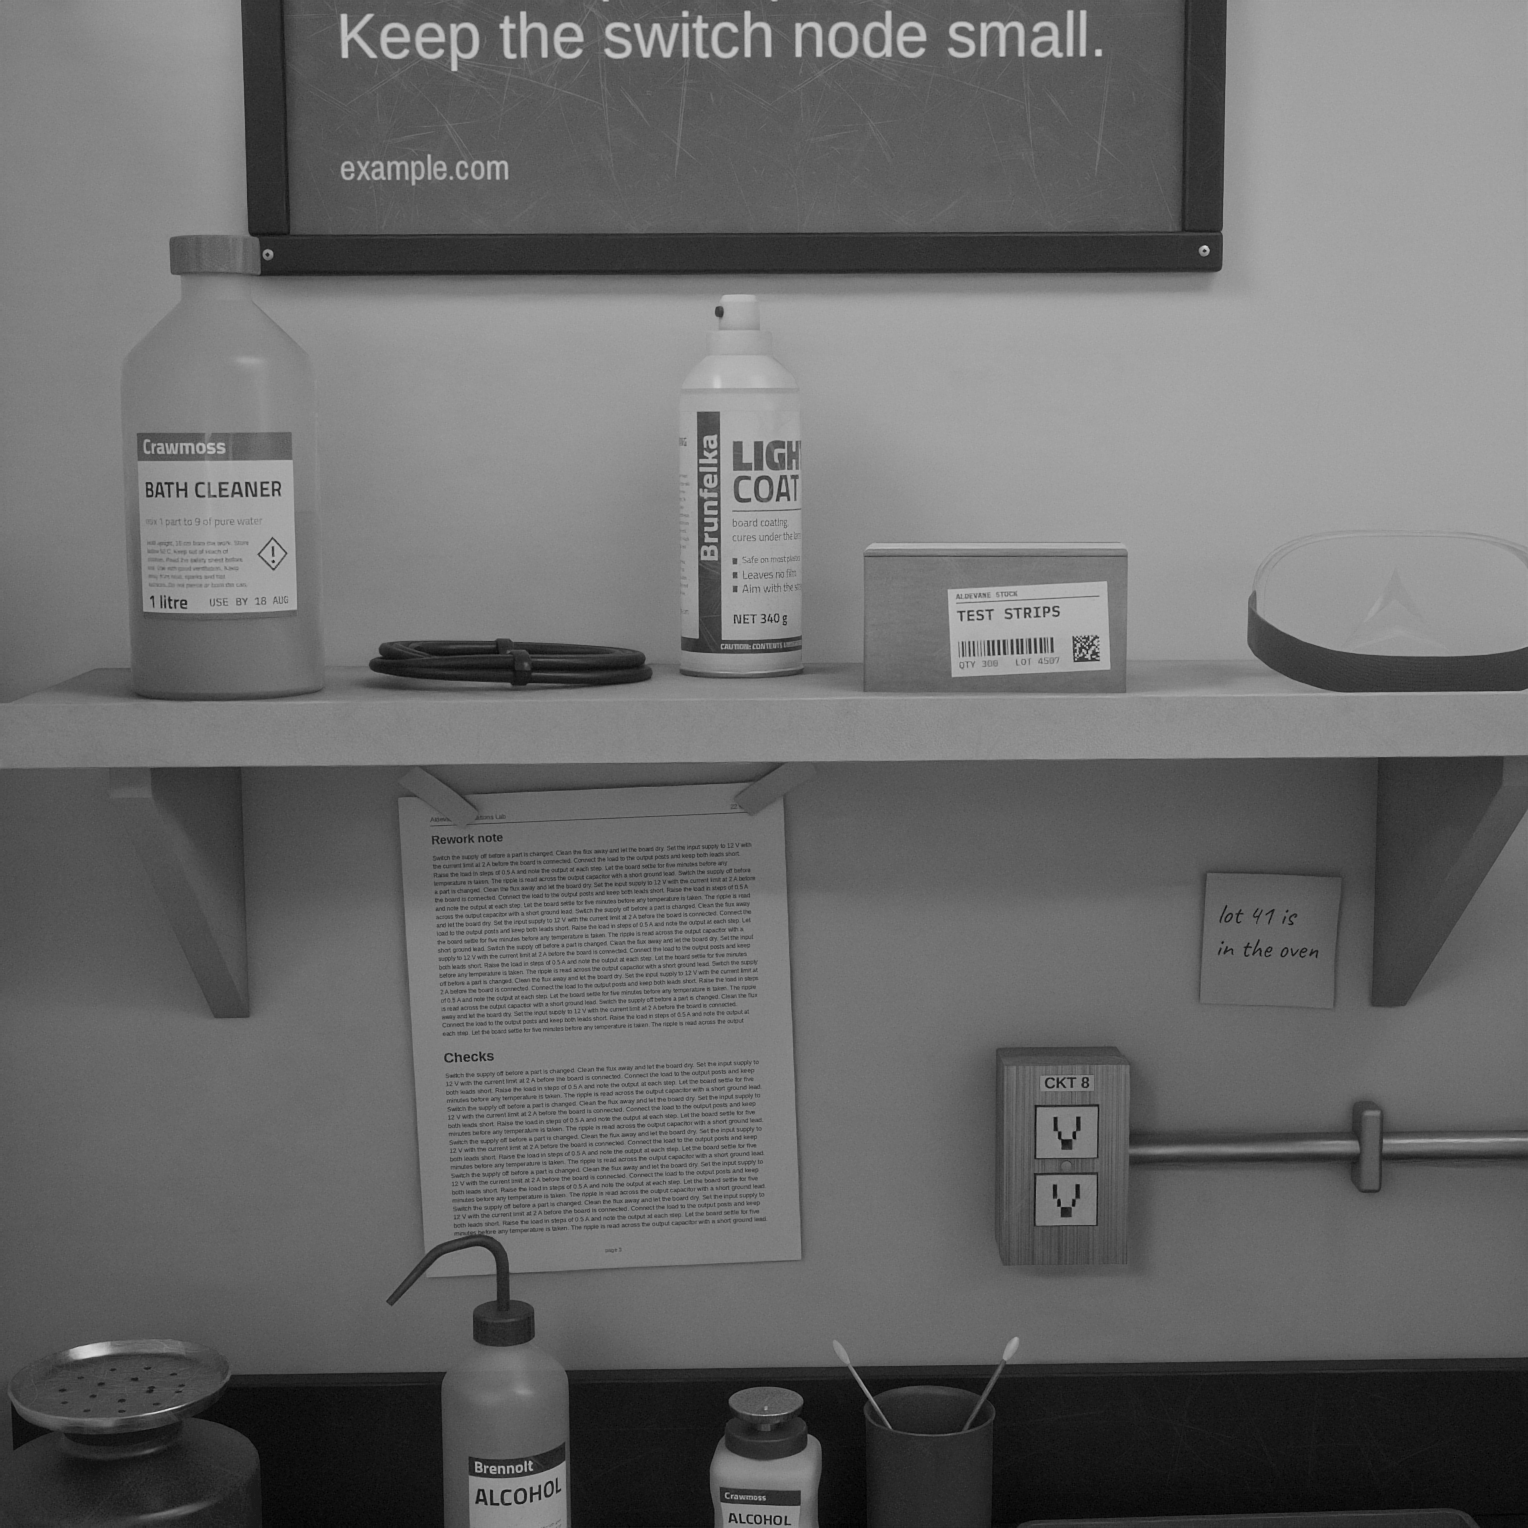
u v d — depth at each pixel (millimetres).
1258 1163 1464
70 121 1391
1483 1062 1478
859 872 1455
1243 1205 1486
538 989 1455
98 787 1439
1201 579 1438
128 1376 1326
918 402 1421
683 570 1360
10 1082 1460
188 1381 1318
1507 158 1411
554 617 1432
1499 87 1406
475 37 1386
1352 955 1468
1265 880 1456
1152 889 1460
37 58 1386
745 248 1396
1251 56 1401
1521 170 1412
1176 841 1457
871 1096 1473
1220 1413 1479
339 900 1451
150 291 1404
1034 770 1450
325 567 1426
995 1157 1477
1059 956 1464
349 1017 1460
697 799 1442
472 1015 1456
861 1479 1480
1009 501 1430
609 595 1431
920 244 1398
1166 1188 1484
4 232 1398
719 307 1345
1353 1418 1482
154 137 1393
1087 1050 1461
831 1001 1465
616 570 1430
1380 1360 1492
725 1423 1473
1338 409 1427
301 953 1454
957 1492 1380
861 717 1178
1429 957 1406
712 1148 1469
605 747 1177
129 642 1429
